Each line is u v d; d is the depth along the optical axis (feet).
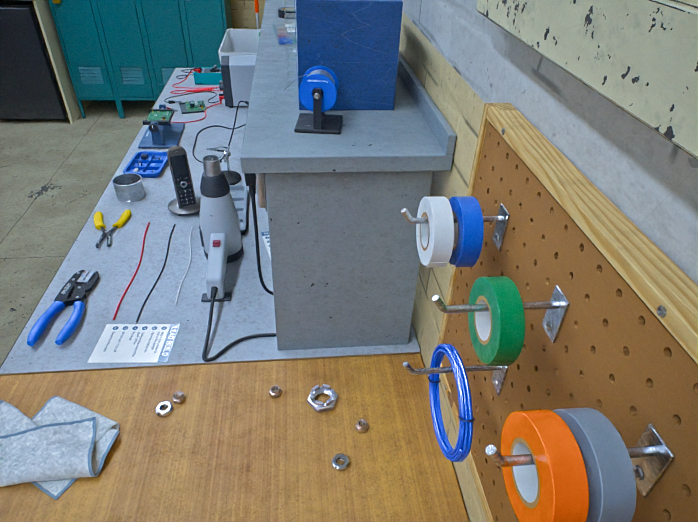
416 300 3.265
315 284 2.847
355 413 2.782
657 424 0.955
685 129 0.834
